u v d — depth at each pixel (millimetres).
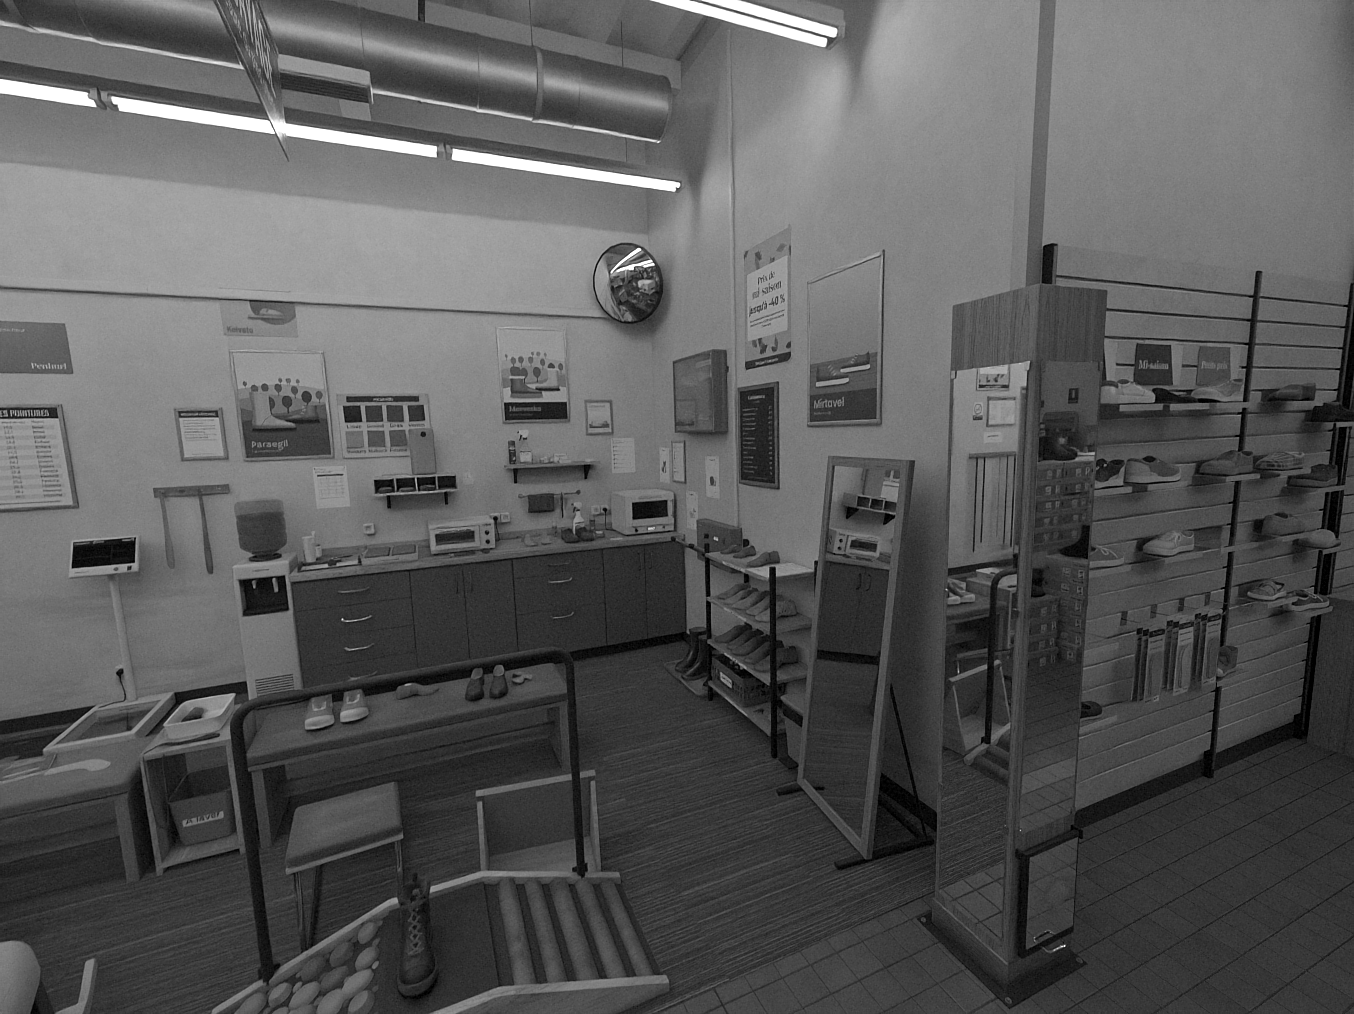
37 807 2263
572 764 2193
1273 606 2721
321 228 4089
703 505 4430
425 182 4306
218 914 2243
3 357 3541
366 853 2542
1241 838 2481
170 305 3817
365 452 4332
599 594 4561
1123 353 2297
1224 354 2551
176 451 3910
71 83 2811
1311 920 2078
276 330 4048
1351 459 3114
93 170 3608
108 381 3739
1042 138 2037
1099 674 2464
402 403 4393
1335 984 1847
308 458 4195
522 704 2958
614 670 4403
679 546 4786
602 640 4613
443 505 4594
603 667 4465
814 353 3056
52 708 3809
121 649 3832
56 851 2628
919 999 1826
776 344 3378
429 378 4457
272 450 4108
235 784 2525
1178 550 2419
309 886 2366
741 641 3624
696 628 4439
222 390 3971
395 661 4035
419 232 4325
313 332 4136
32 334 3578
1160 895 2198
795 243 3146
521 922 1951
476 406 4609
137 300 3752
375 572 3908
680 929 2104
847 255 2788
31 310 3568
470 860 2478
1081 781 2499
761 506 3673
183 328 3855
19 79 2747
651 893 2271
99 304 3684
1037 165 2042
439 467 4552
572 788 2212
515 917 1958
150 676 3989
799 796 2836
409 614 4037
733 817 2698
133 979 1986
